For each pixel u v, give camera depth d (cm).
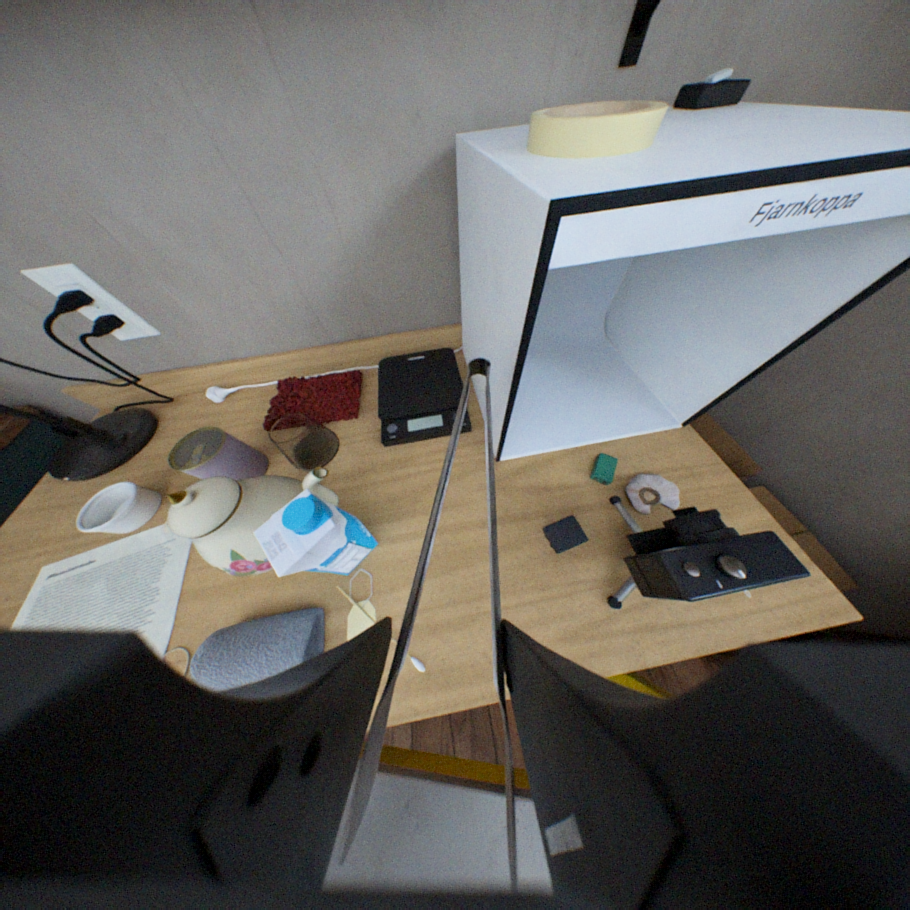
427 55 25.0
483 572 30.8
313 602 30.2
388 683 9.2
